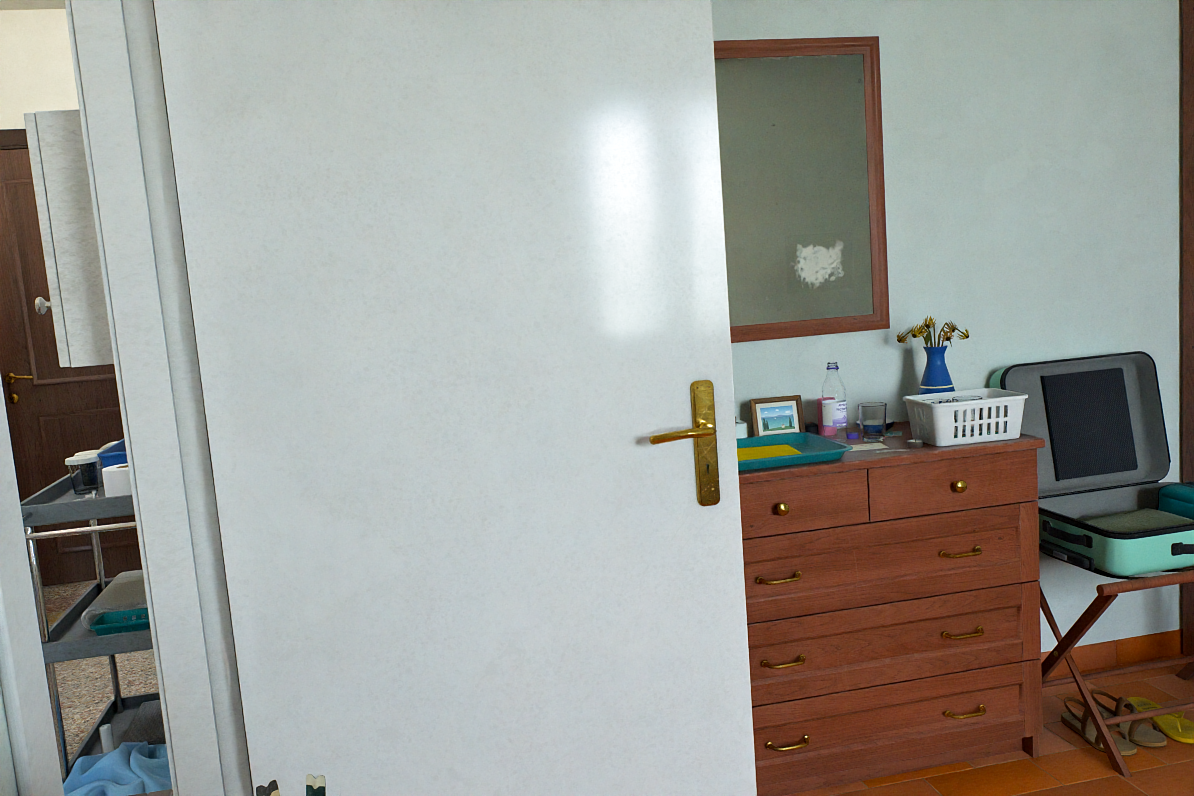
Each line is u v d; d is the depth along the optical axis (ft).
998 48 9.410
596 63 5.743
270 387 5.561
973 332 9.680
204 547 5.750
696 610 6.244
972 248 9.580
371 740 5.900
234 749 5.912
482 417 5.829
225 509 5.582
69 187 5.744
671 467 6.106
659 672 6.237
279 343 5.546
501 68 5.635
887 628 8.193
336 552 5.737
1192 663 9.836
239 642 5.678
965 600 8.289
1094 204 9.805
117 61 5.341
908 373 9.583
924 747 8.361
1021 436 8.378
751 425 9.304
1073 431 9.855
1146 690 9.799
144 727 9.281
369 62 5.484
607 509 6.050
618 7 5.735
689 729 6.322
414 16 5.507
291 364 5.571
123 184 5.413
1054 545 8.919
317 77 5.436
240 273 5.463
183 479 5.664
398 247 5.624
